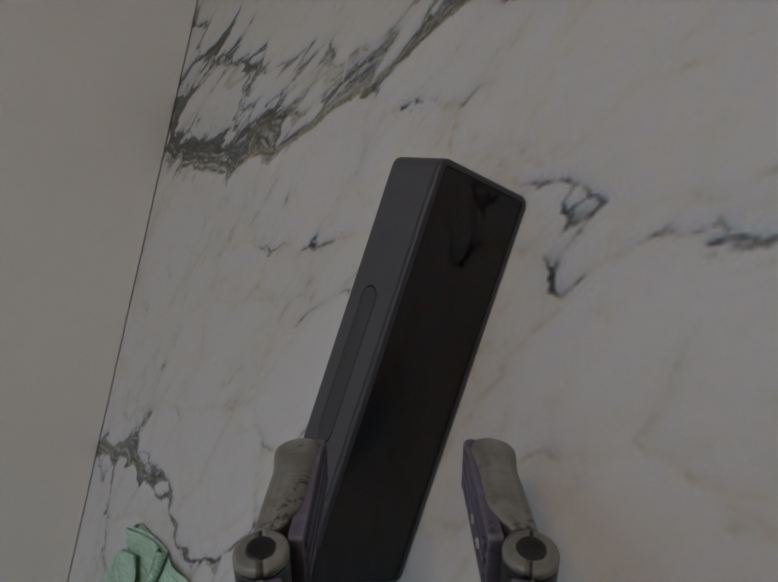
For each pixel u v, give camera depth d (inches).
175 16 21.87
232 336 14.57
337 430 7.97
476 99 9.93
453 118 10.26
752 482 5.83
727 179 6.63
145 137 21.12
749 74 6.70
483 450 6.16
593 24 8.47
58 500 19.22
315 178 13.26
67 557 19.37
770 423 5.83
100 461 19.55
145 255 20.64
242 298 14.61
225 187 16.82
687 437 6.36
